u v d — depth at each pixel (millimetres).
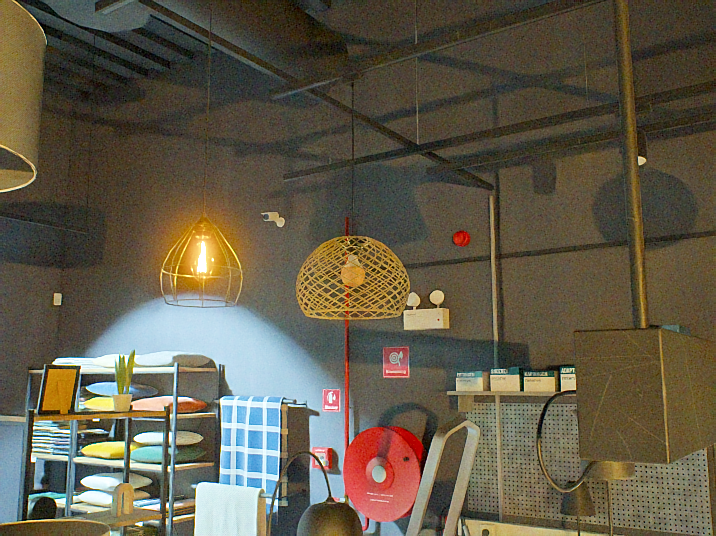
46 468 6534
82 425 6157
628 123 761
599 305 3876
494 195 4322
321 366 4906
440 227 4509
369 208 4846
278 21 3826
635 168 753
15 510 6260
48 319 6686
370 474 4329
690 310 3611
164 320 5899
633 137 759
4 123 982
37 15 5367
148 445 5662
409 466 4191
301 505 4849
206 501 4849
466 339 4305
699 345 782
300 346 5035
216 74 5926
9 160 1208
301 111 5322
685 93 2690
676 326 3358
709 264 3588
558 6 2167
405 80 4813
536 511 3902
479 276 4309
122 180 6477
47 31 5658
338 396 4787
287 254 5217
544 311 4049
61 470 6438
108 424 6140
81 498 5521
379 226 4779
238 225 5547
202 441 5466
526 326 4098
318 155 5170
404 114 4781
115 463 5309
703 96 3708
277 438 4841
